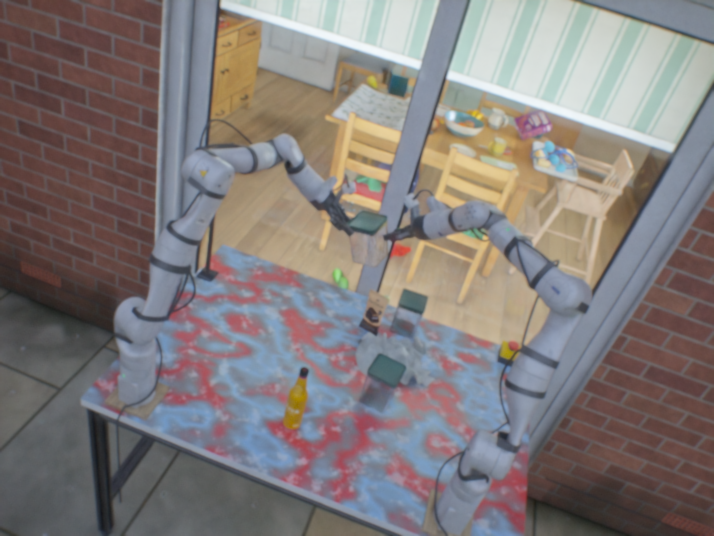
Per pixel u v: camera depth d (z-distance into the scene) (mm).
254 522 2209
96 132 2213
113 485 1978
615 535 2513
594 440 2306
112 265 2568
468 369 2053
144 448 2107
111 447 2323
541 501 2580
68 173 2361
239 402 1719
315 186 1679
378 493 1579
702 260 1803
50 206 2489
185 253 1392
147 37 1945
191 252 1406
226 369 1808
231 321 1982
